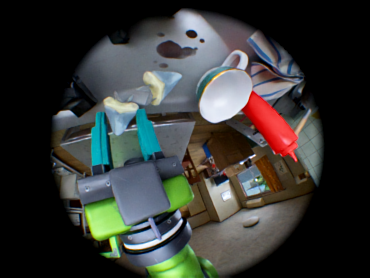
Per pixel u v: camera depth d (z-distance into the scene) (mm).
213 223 3448
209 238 2225
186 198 83
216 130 1862
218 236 2149
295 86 210
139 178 55
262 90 188
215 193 3920
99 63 75
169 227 60
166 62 110
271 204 2379
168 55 102
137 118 124
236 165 1584
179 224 70
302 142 496
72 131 250
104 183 58
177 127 380
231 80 150
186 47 99
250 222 1963
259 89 191
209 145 1949
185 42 92
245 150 1774
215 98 186
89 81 85
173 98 167
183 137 451
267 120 145
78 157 290
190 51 105
